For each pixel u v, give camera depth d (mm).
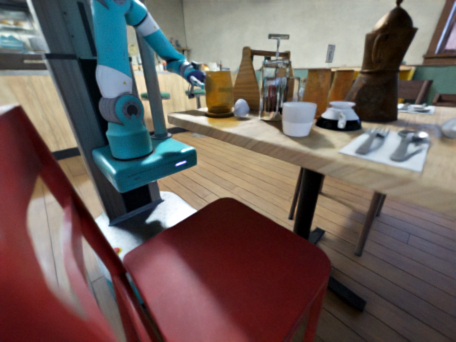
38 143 297
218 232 539
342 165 281
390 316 742
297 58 3259
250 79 638
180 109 3016
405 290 829
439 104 2041
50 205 1404
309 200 748
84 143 711
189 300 377
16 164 213
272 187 1591
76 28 608
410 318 735
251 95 655
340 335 690
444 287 839
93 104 694
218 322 343
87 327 69
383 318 736
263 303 371
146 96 2182
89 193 1542
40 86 1886
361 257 980
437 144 338
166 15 4644
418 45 2246
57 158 2146
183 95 2979
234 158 2147
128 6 528
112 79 536
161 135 834
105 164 616
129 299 411
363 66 501
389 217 1247
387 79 470
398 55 450
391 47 443
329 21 2779
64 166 2008
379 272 905
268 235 527
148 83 743
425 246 1037
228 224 567
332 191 1527
